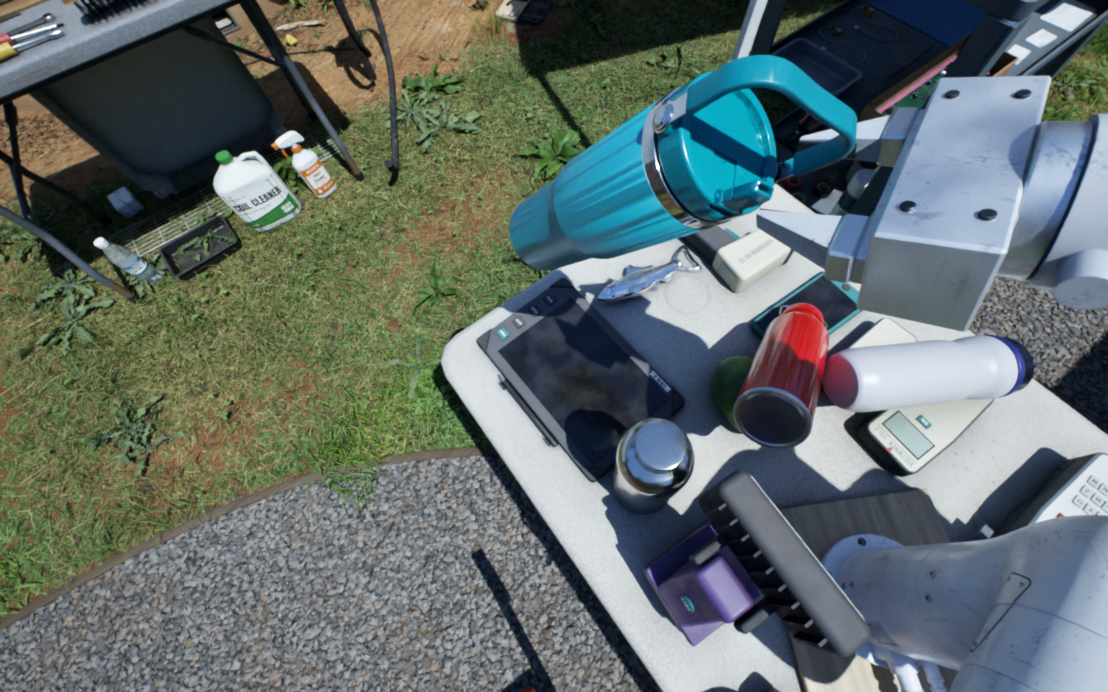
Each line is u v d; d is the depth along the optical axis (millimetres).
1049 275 207
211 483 1369
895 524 543
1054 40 1204
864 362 506
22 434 1467
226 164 1544
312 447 1399
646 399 622
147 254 1734
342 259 1693
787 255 690
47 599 1252
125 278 1710
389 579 1237
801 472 584
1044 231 199
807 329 547
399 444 1389
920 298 220
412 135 1948
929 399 518
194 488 1363
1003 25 781
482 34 2208
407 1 2374
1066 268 194
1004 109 229
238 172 1565
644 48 2108
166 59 1659
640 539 561
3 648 1217
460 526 1285
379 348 1526
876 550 485
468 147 1895
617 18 2213
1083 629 246
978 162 214
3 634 1227
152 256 1747
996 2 773
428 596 1213
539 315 685
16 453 1441
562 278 708
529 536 1264
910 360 509
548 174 1762
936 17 1265
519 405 641
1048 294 1481
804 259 717
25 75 1061
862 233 231
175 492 1363
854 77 1153
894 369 502
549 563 1233
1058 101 1822
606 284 717
